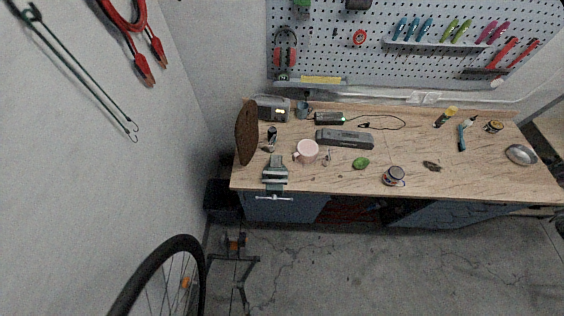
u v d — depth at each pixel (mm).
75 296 621
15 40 452
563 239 1947
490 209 1404
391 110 1441
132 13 796
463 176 1213
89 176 644
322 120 1339
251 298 1631
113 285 766
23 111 473
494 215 1504
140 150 878
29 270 501
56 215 555
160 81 1000
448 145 1328
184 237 709
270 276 1713
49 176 533
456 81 1227
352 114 1440
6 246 454
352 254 1819
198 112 1497
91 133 644
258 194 1329
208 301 1612
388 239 1894
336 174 1193
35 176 503
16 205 469
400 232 1930
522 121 1495
